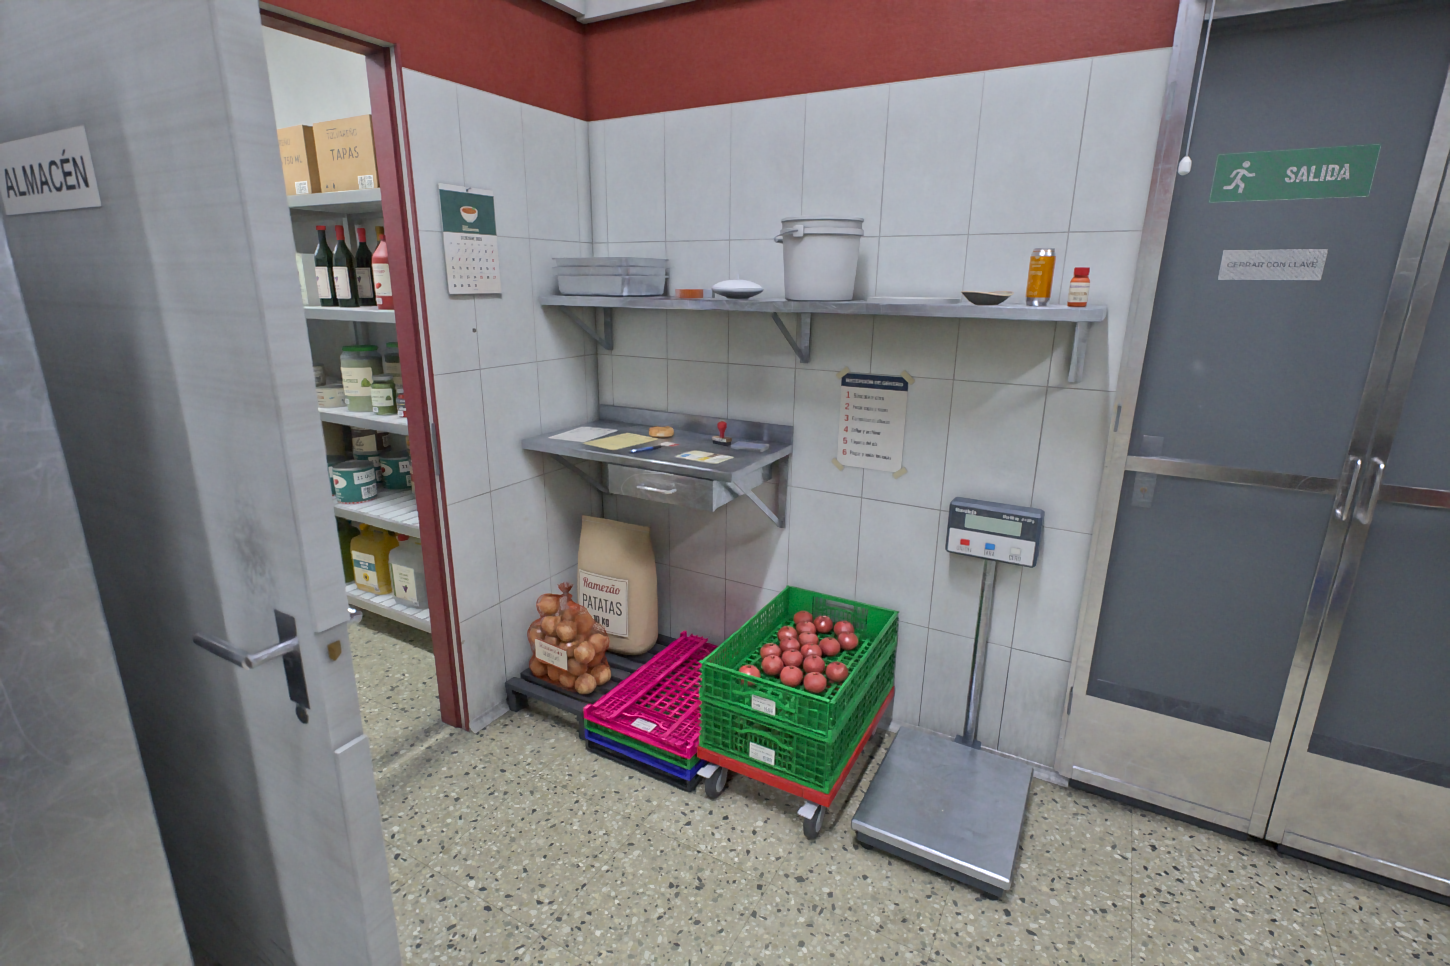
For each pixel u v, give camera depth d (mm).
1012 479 2023
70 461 1095
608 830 1947
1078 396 1888
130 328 892
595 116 2434
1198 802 1957
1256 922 1683
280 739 956
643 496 2158
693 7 2170
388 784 2117
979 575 2136
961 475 2092
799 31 2031
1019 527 1958
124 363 923
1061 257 1831
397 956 1015
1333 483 1640
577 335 2558
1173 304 1796
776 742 1910
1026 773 2046
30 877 789
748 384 2375
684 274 2398
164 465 935
